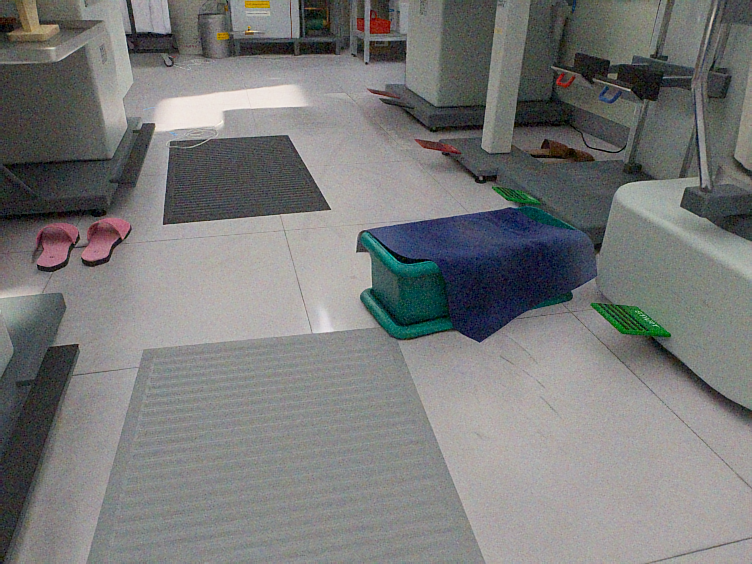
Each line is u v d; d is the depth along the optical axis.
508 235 1.339
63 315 1.272
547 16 2.789
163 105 3.135
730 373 0.997
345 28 5.430
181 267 1.482
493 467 0.910
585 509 0.842
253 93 3.472
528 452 0.939
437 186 2.068
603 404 1.047
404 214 1.829
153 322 1.254
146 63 4.398
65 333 1.211
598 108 2.683
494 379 1.104
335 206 1.877
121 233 1.582
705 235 1.060
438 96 2.776
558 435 0.975
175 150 2.365
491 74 2.142
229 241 1.626
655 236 1.137
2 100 1.844
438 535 0.792
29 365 0.999
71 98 1.890
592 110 2.729
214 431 0.955
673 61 1.766
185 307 1.311
